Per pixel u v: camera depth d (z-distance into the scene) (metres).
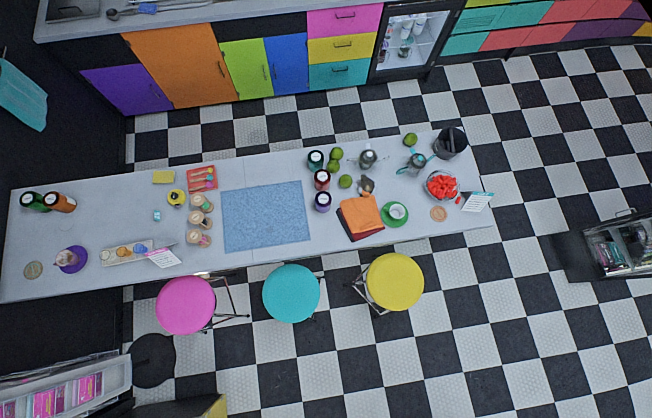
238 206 1.482
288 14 1.911
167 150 2.587
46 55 1.864
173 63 2.134
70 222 1.460
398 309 1.617
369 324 2.209
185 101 2.528
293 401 2.068
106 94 2.311
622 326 2.213
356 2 1.881
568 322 2.219
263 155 1.564
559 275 2.314
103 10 1.828
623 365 2.139
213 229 1.454
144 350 2.123
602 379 2.114
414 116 2.693
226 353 2.149
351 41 2.197
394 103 2.729
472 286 2.287
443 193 1.438
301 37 2.095
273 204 1.486
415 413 2.052
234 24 1.919
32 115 1.600
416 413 2.052
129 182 1.519
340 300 2.255
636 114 2.719
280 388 2.090
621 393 2.089
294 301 1.614
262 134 2.634
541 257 2.351
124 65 2.085
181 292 1.623
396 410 2.056
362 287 2.282
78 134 2.048
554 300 2.262
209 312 1.605
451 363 2.139
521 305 2.251
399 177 1.534
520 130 2.662
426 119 2.686
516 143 2.626
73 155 1.972
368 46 2.267
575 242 2.185
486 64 2.857
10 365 1.367
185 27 1.884
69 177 1.909
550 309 2.244
